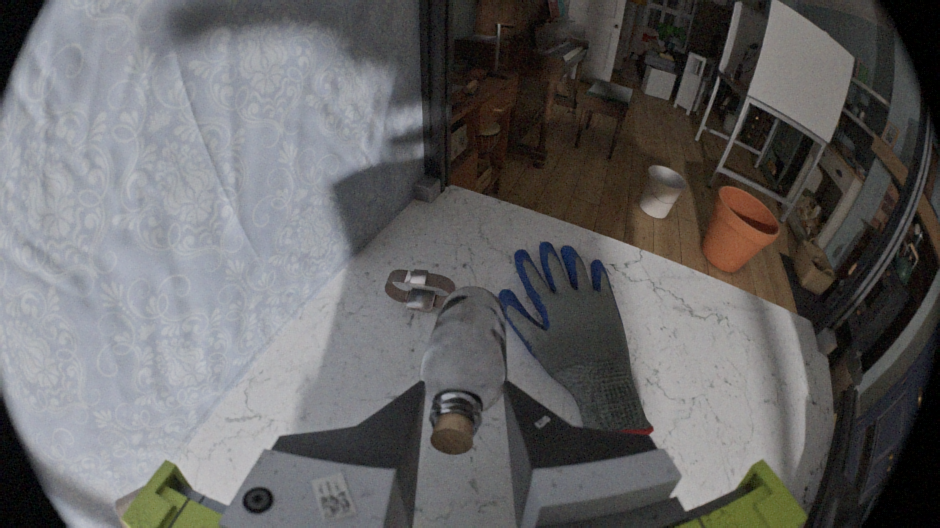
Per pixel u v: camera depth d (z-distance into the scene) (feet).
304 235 0.947
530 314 1.074
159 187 0.473
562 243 1.333
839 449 0.437
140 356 0.488
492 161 6.171
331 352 0.940
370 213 1.240
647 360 0.936
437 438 0.326
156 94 0.392
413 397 0.362
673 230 5.907
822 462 0.487
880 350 2.420
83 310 0.332
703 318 1.049
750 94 5.236
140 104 0.368
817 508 0.328
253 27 0.523
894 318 1.880
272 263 0.856
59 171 0.233
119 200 0.389
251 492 0.165
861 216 3.432
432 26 1.042
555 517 0.184
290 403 0.805
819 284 4.329
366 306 1.076
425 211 1.458
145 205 0.452
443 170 1.480
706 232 5.358
